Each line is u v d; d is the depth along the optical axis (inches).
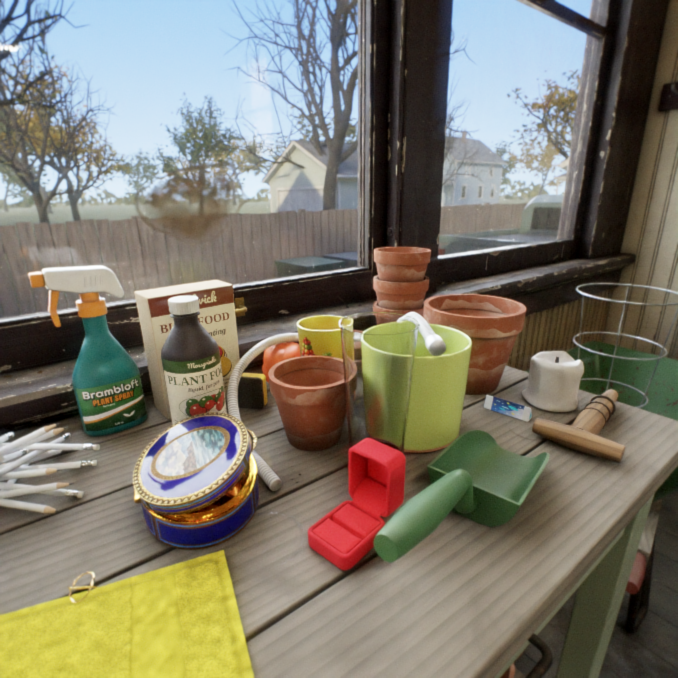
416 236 39.87
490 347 24.73
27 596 13.36
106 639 11.86
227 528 15.41
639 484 18.16
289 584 13.77
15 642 11.76
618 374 63.20
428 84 35.98
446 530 15.88
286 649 11.75
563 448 20.85
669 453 20.27
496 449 20.47
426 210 39.79
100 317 21.24
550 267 57.24
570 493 17.71
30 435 17.47
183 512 14.55
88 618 12.47
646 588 48.38
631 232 68.93
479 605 12.93
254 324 33.51
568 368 23.36
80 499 17.78
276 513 16.89
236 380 23.99
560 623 47.36
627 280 70.91
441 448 20.73
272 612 12.83
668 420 23.21
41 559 14.76
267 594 13.43
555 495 17.61
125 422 22.82
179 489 14.97
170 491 14.98
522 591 13.36
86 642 11.77
